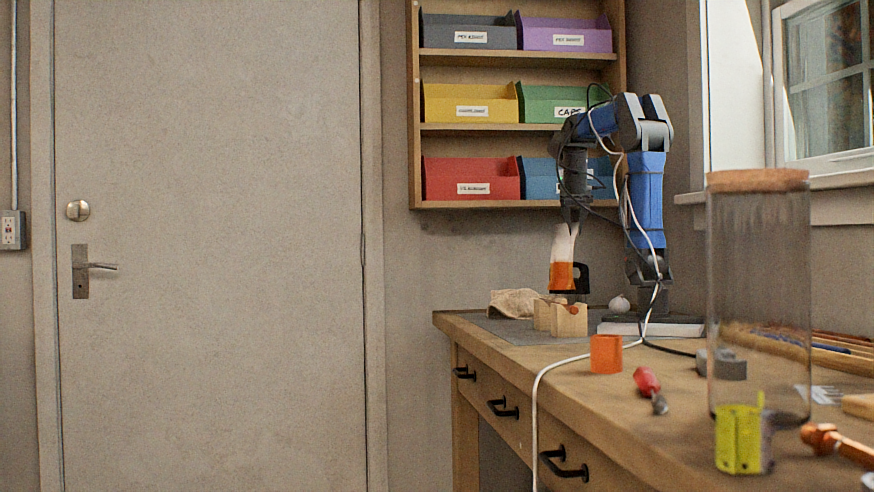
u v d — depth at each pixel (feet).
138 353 6.561
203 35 6.621
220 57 6.645
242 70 6.676
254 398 6.717
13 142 6.317
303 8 6.752
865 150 4.565
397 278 6.897
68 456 6.475
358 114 6.836
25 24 6.381
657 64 6.412
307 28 6.759
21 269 6.398
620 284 7.223
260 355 6.722
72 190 6.464
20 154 6.388
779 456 2.012
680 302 6.090
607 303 7.205
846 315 4.090
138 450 6.567
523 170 6.684
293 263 6.760
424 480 6.951
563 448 3.469
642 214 4.822
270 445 6.742
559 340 4.467
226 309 6.674
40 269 6.379
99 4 6.481
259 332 6.719
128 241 6.540
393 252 6.889
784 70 5.410
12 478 6.397
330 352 6.817
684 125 5.956
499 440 7.056
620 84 6.686
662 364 3.562
